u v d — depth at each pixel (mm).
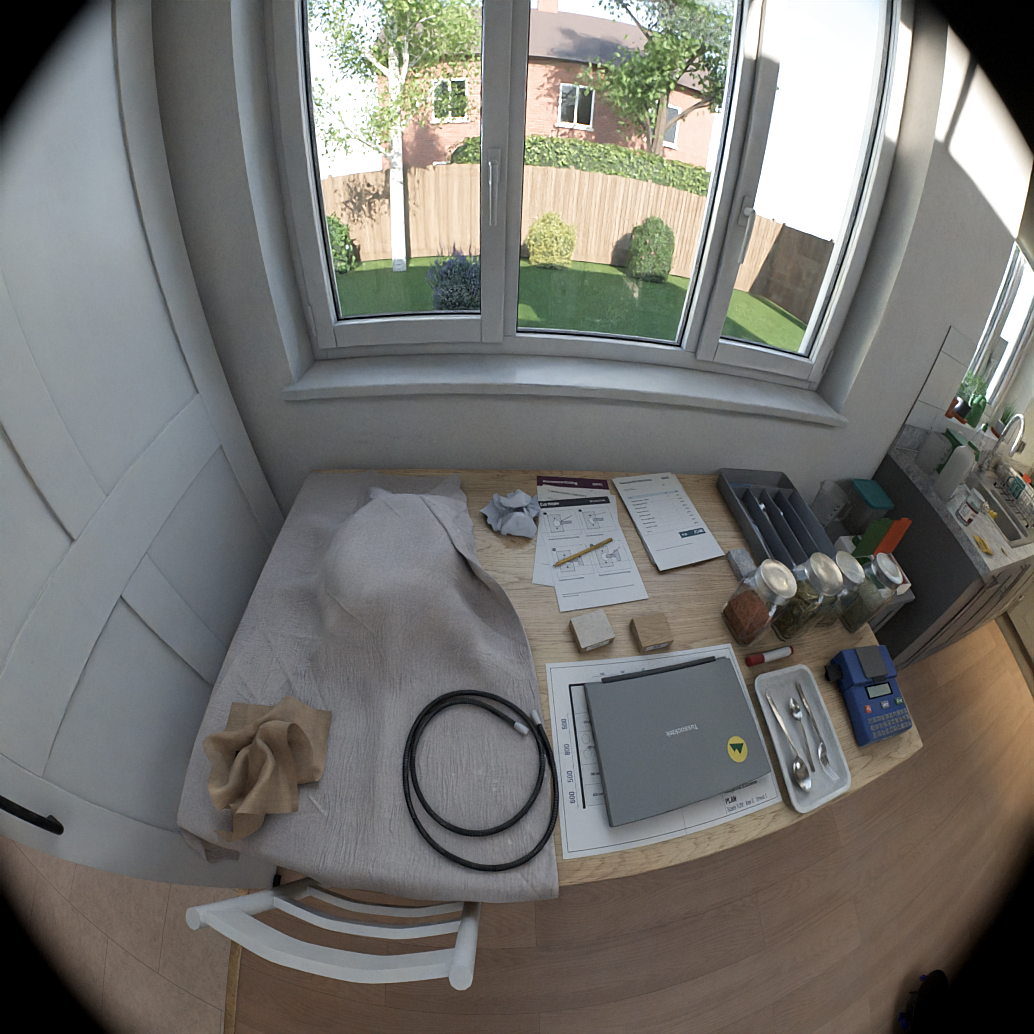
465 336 925
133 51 222
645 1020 568
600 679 616
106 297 386
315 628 636
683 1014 561
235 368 812
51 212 219
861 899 644
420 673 602
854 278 746
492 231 758
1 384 202
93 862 254
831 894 701
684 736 521
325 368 919
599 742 521
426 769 504
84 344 358
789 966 578
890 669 530
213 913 234
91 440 399
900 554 962
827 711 520
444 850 419
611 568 785
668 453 1046
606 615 708
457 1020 590
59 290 281
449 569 668
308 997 564
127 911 521
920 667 1236
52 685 283
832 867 766
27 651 246
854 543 933
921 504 868
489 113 590
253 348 785
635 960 703
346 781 477
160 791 477
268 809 400
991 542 644
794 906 715
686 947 708
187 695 622
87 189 274
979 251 473
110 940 411
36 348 260
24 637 244
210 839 371
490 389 870
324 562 663
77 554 367
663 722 539
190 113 408
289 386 851
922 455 982
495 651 639
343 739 518
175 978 446
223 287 674
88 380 379
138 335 483
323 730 523
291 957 226
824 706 528
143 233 435
